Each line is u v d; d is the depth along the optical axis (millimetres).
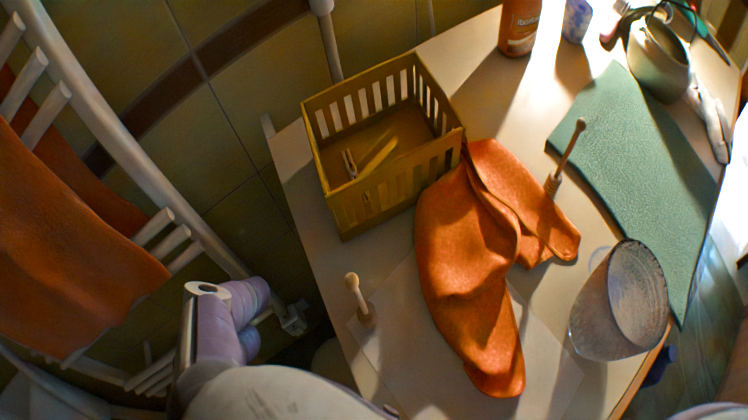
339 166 412
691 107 341
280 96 499
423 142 403
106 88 313
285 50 449
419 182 379
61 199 247
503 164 355
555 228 321
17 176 187
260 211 650
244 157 538
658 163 318
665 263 262
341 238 359
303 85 510
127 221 381
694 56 396
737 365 553
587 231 313
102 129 266
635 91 378
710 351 732
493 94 427
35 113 205
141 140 396
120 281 390
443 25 575
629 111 365
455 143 315
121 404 838
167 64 355
